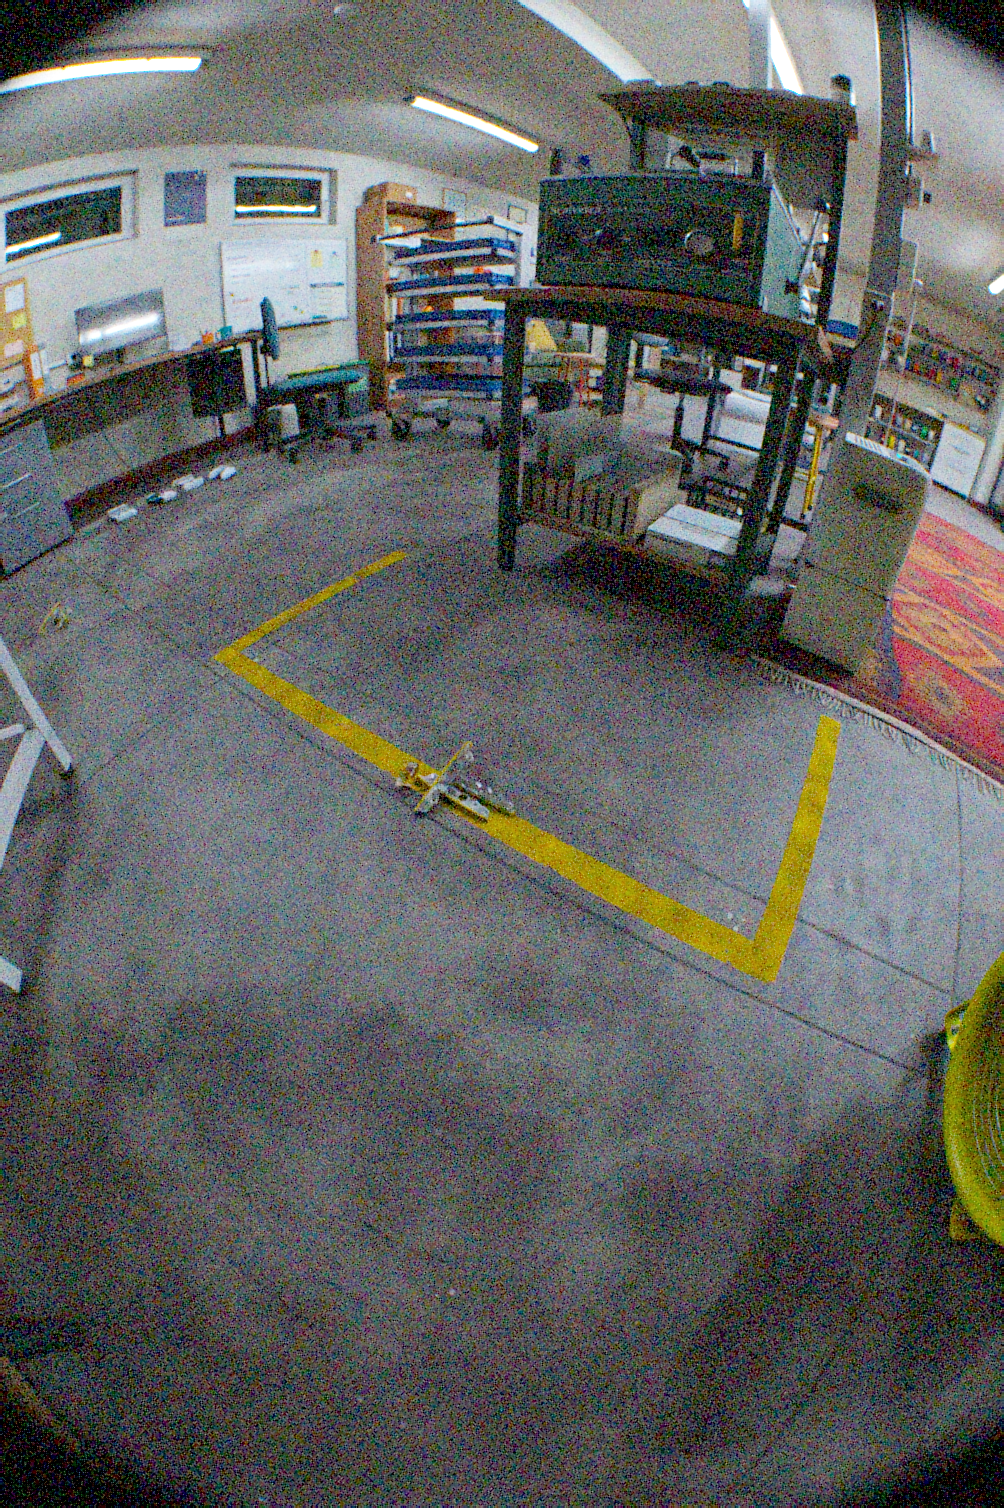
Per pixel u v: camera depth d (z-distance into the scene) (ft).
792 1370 0.622
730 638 3.594
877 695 3.200
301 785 2.451
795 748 2.793
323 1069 1.523
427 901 2.056
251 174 4.860
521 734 2.771
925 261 6.562
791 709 3.049
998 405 9.920
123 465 7.012
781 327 1.834
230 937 1.846
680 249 1.827
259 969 1.767
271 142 4.307
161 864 2.046
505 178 8.405
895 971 1.790
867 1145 1.261
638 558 4.480
